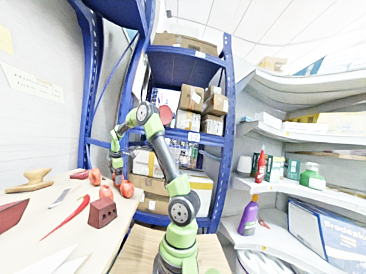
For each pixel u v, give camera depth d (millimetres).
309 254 675
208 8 1440
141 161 795
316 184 672
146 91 1547
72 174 438
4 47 433
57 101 501
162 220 769
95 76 619
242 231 642
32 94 456
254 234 659
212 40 2024
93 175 414
